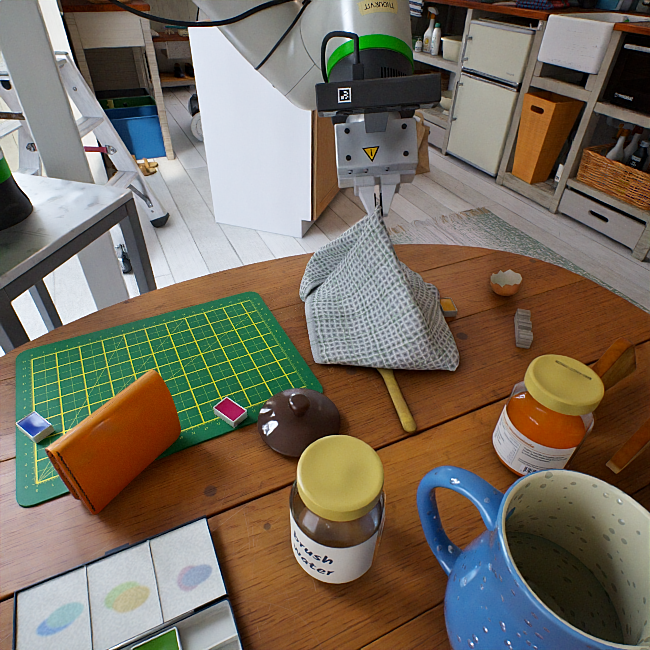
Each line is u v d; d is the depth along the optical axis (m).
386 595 0.346
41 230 0.751
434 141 3.324
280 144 2.018
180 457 0.435
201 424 0.463
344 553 0.309
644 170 2.399
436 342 0.521
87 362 0.527
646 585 0.240
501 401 0.499
